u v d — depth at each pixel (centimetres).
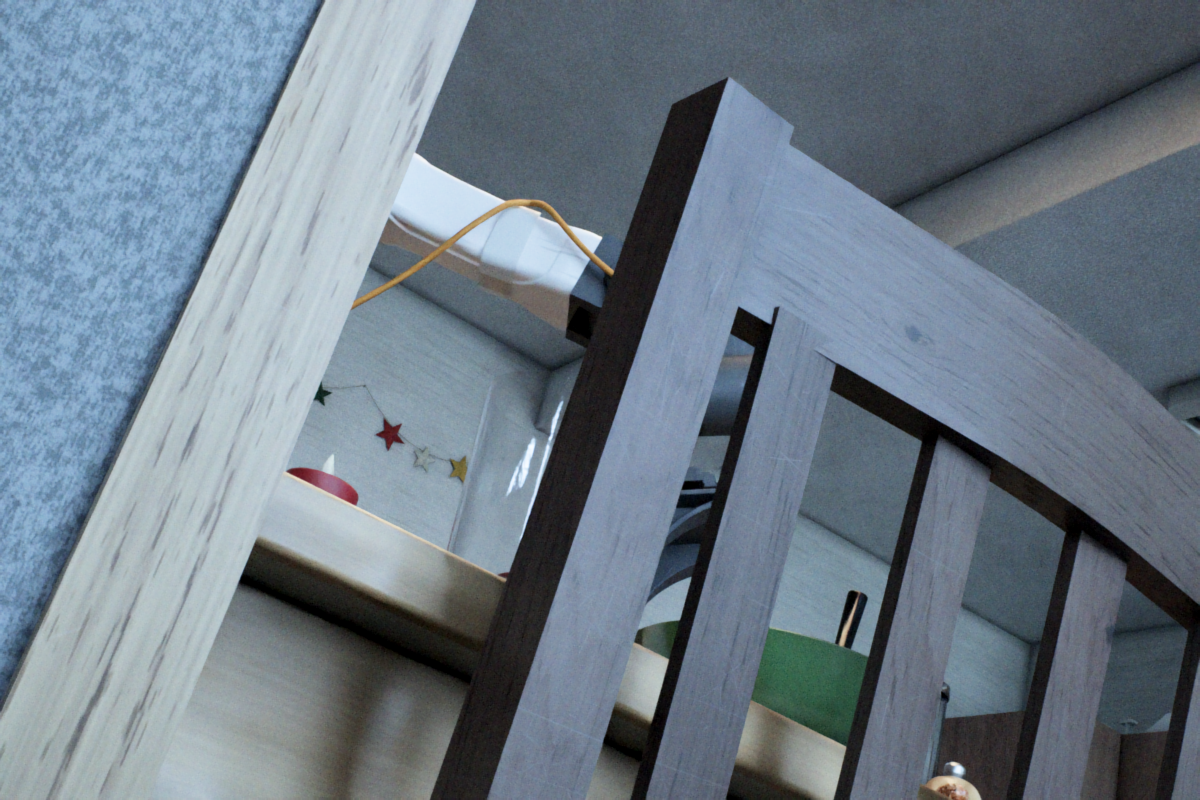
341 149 35.6
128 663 31.1
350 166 35.6
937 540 57.4
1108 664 521.4
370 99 36.2
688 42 313.0
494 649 48.7
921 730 55.7
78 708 30.5
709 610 50.8
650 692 56.1
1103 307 323.7
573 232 107.2
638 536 49.4
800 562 498.2
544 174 367.7
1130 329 328.3
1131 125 289.6
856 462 460.5
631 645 48.7
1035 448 59.9
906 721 55.3
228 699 51.1
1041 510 61.7
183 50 34.2
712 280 52.7
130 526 31.6
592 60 325.7
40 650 30.3
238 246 33.9
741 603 51.6
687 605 51.0
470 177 377.0
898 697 55.2
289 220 34.6
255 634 52.2
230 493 32.8
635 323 51.4
